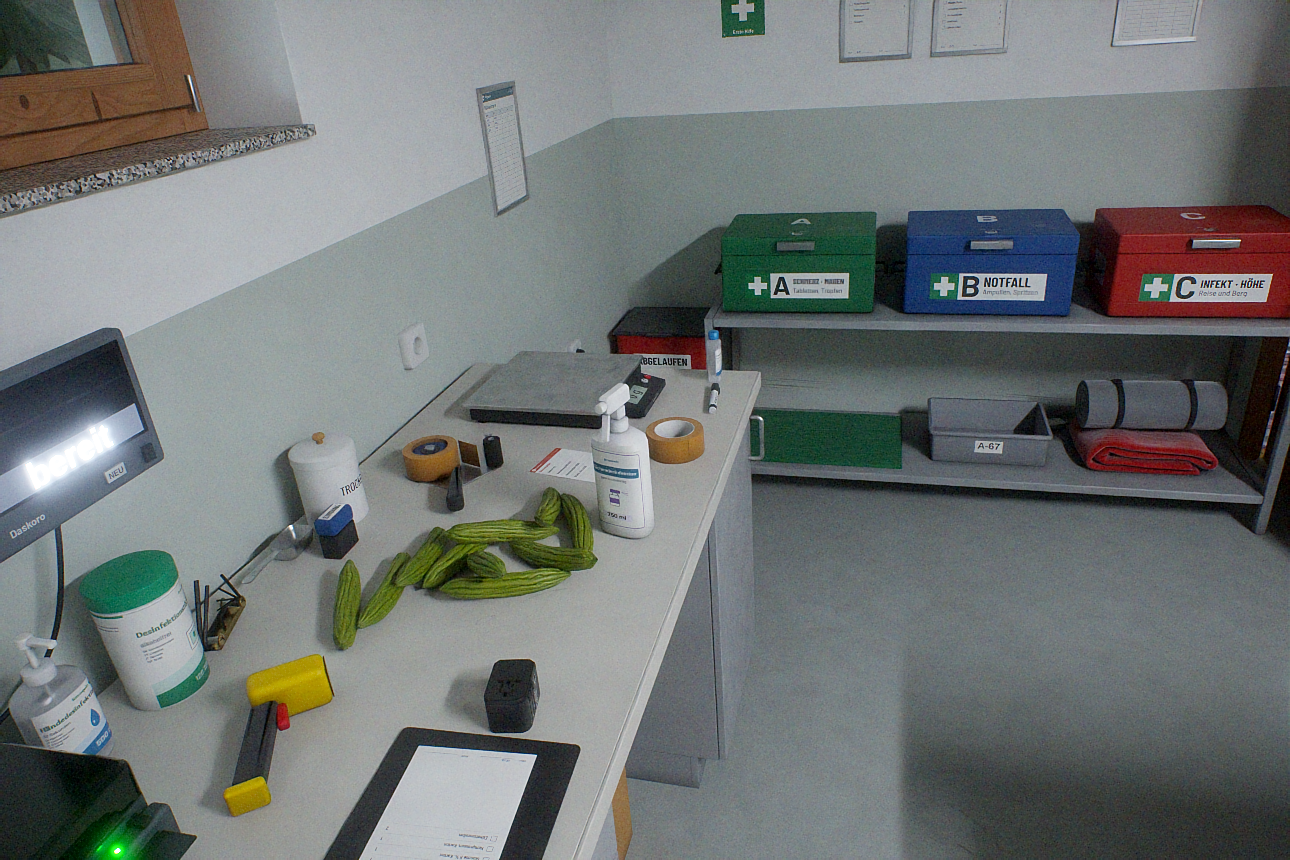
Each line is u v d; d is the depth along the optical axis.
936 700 2.265
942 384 3.425
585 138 3.016
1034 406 3.221
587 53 2.996
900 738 2.159
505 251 2.433
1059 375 3.295
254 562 1.460
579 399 1.846
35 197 1.067
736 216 3.176
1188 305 2.631
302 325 1.604
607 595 1.307
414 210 1.961
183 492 1.349
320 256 1.645
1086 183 2.991
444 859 0.910
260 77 1.562
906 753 2.115
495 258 2.374
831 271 2.863
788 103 3.122
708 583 1.796
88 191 1.138
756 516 3.133
